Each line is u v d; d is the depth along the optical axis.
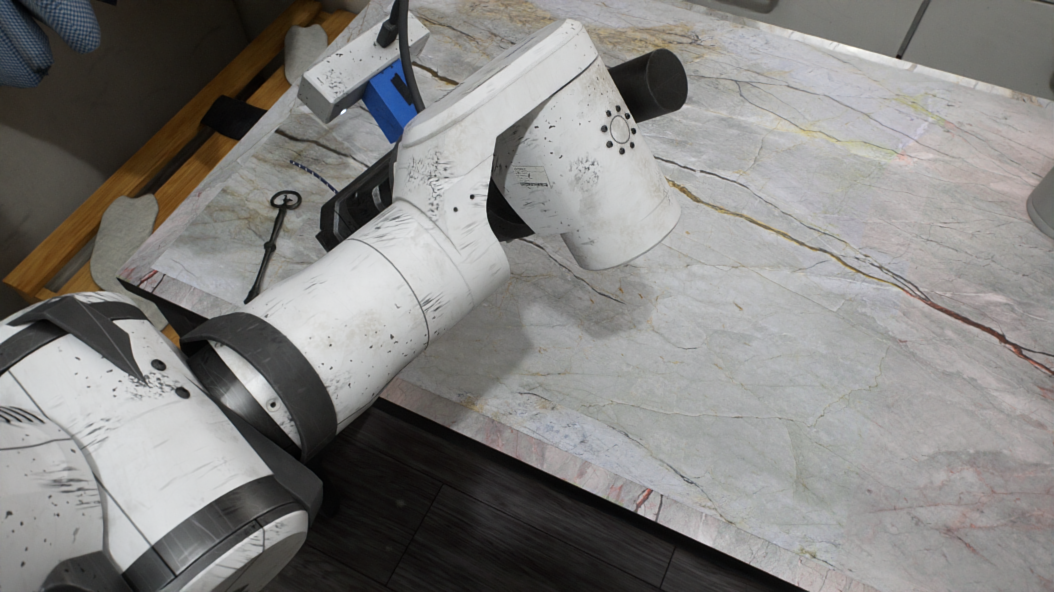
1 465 0.228
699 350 0.659
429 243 0.344
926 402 0.629
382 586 1.245
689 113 0.819
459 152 0.342
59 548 0.235
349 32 0.903
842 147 0.789
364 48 0.458
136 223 1.134
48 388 0.272
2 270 1.304
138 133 1.463
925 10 0.972
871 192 0.754
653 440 0.614
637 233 0.394
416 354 0.358
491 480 1.341
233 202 0.758
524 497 1.323
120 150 1.439
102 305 0.300
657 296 0.690
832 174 0.768
